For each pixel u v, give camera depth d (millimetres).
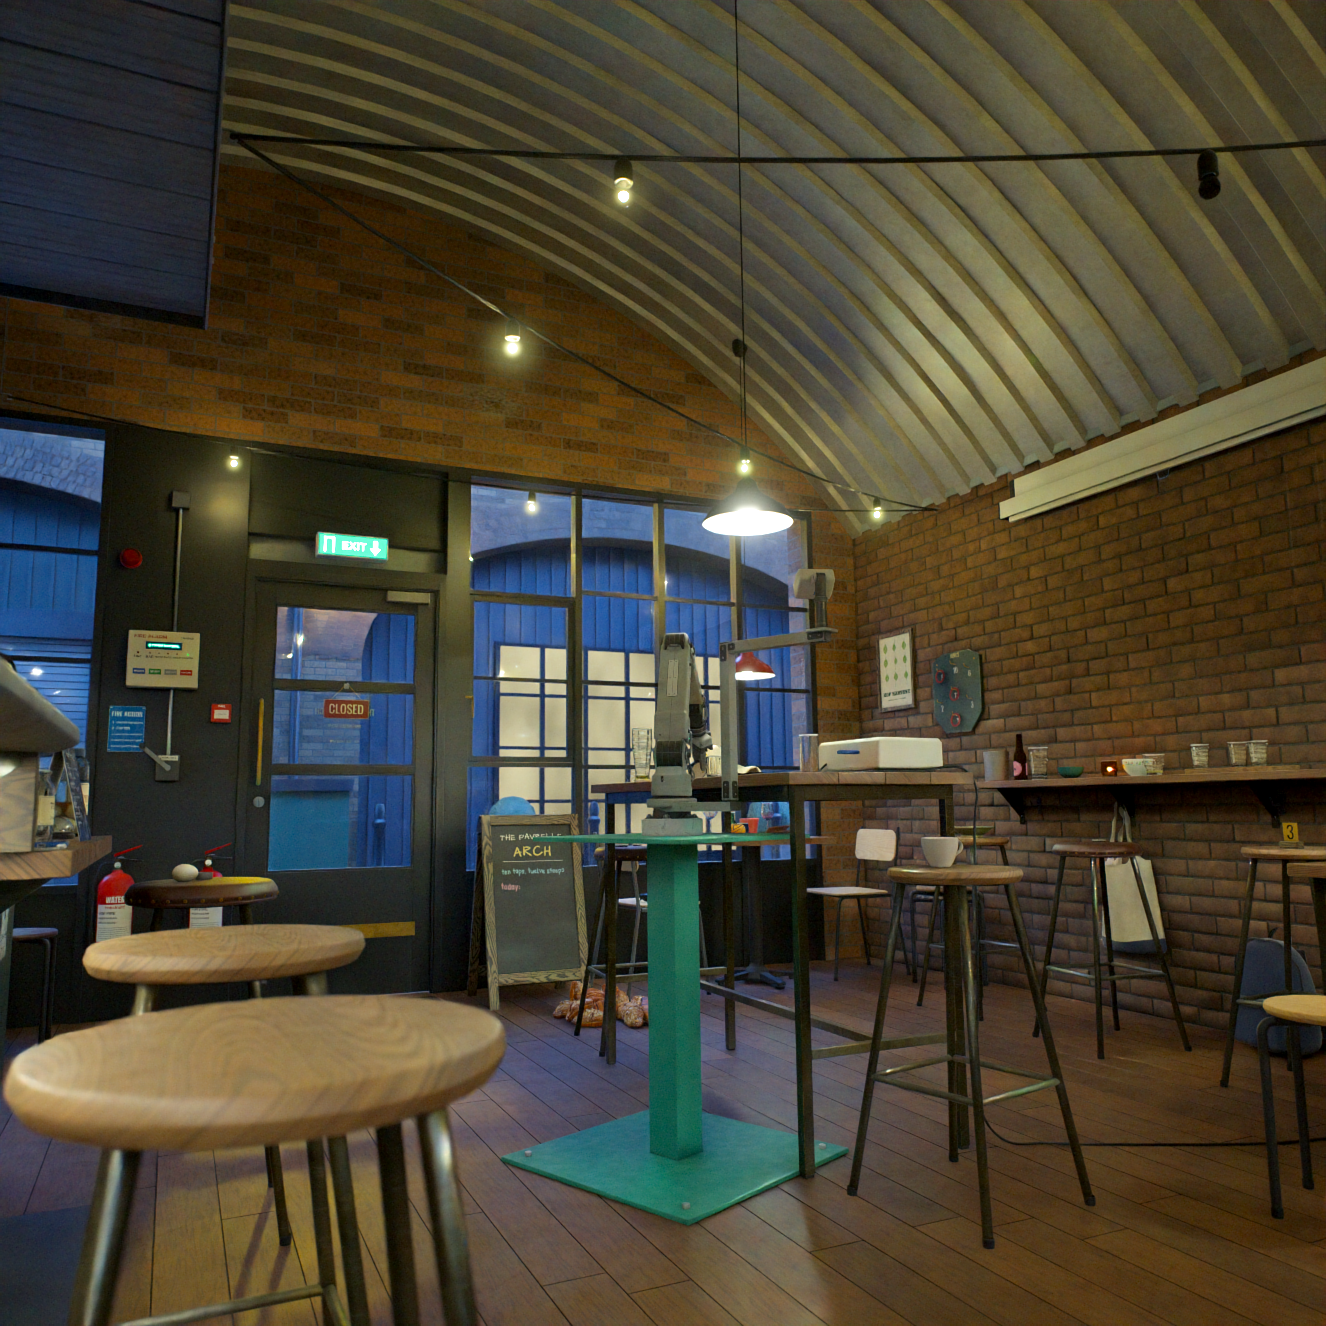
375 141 5148
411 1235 844
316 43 4498
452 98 4851
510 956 4893
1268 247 3831
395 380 5538
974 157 2214
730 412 6400
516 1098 3317
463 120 4941
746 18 4104
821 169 4665
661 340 6245
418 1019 774
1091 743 4849
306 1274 2074
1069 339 4681
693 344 6196
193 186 2227
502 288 5864
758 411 6365
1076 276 4436
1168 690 4485
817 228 4944
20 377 4796
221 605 5048
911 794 2849
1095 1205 2384
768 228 5075
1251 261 3936
